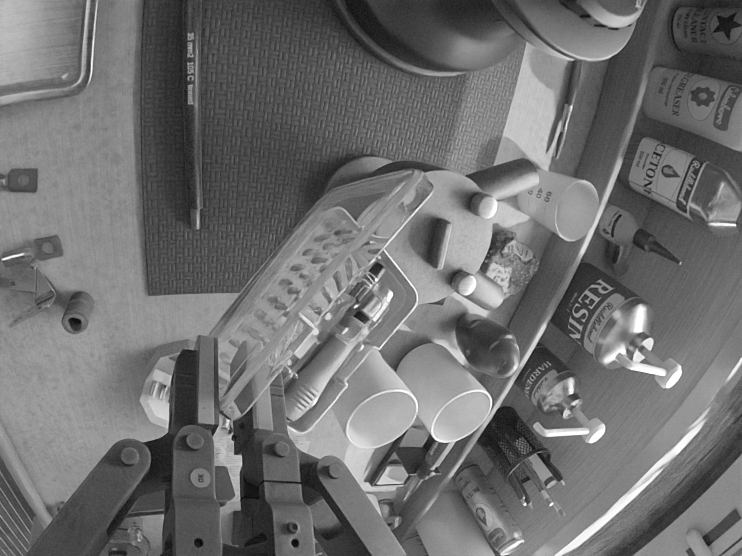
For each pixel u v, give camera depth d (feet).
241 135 0.692
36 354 1.036
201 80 0.572
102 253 0.861
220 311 1.076
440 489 1.894
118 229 0.823
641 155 0.615
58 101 0.539
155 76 0.545
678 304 0.891
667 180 0.572
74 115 0.576
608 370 1.303
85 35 0.401
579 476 1.542
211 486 0.347
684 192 0.535
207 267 0.951
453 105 0.649
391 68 0.576
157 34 0.464
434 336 1.287
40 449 1.332
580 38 0.213
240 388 0.376
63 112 0.563
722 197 0.420
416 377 1.237
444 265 0.701
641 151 0.606
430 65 0.498
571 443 1.572
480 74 0.567
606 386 1.329
